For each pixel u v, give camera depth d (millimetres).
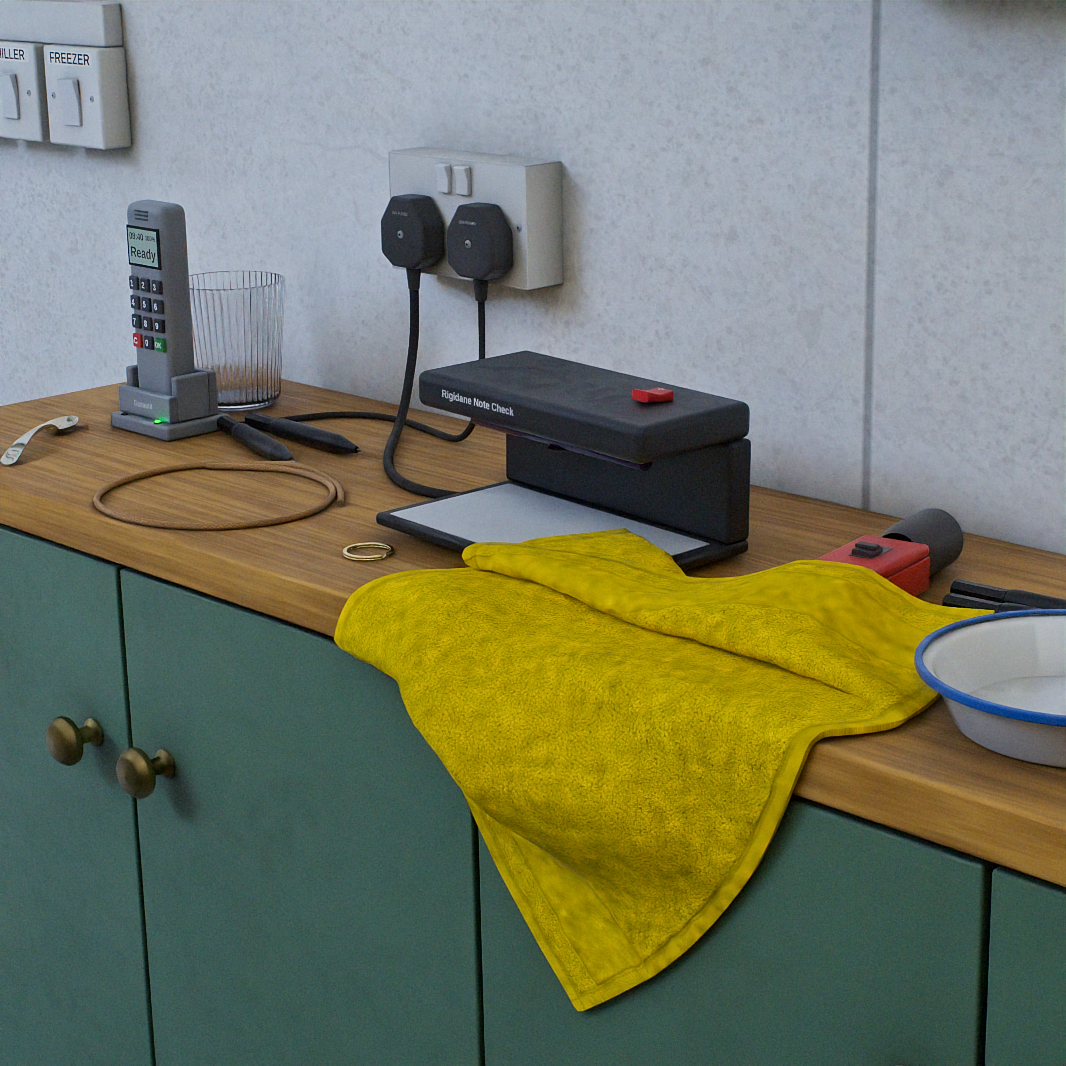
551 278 1641
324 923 1422
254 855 1462
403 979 1374
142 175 1999
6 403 2245
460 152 1686
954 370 1418
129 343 2068
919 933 1071
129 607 1508
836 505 1498
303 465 1596
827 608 1206
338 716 1366
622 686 1171
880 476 1477
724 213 1526
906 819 1058
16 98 2059
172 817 1524
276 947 1466
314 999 1447
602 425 1320
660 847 1155
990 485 1416
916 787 1050
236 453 1663
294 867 1433
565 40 1599
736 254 1526
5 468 1633
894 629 1211
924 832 1052
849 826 1089
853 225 1451
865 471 1485
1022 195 1356
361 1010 1412
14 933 1719
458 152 1686
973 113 1369
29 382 2206
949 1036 1071
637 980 1215
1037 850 1008
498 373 1427
